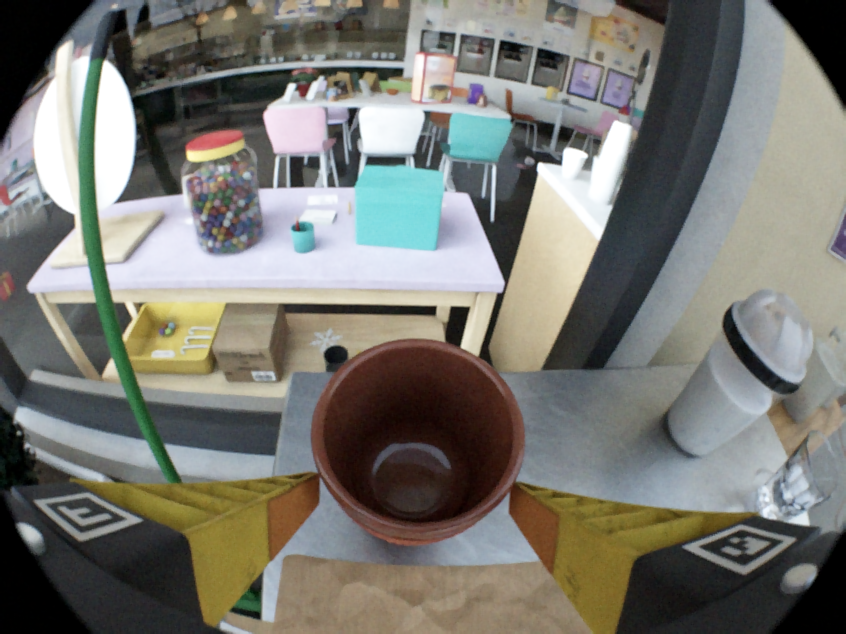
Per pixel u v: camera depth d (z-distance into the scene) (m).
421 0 4.435
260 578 0.856
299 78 2.512
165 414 0.726
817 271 0.385
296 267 0.773
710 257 0.361
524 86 5.352
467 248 0.902
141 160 3.513
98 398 0.702
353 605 0.176
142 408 0.384
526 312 1.256
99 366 1.296
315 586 0.181
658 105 0.363
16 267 1.726
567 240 0.955
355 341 1.353
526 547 0.217
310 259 0.800
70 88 0.416
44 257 1.870
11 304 1.410
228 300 0.804
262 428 0.754
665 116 0.355
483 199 2.991
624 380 0.342
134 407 0.375
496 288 0.818
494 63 5.133
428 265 0.827
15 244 1.997
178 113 5.194
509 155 4.159
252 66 4.942
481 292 0.846
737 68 0.242
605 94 5.220
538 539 0.092
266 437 0.740
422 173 0.850
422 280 0.786
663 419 0.307
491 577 0.198
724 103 0.280
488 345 1.722
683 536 0.059
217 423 0.741
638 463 0.270
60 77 0.360
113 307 0.327
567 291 0.961
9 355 0.555
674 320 0.432
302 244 0.794
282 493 0.092
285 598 0.170
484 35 4.802
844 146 0.204
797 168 0.256
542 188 1.104
